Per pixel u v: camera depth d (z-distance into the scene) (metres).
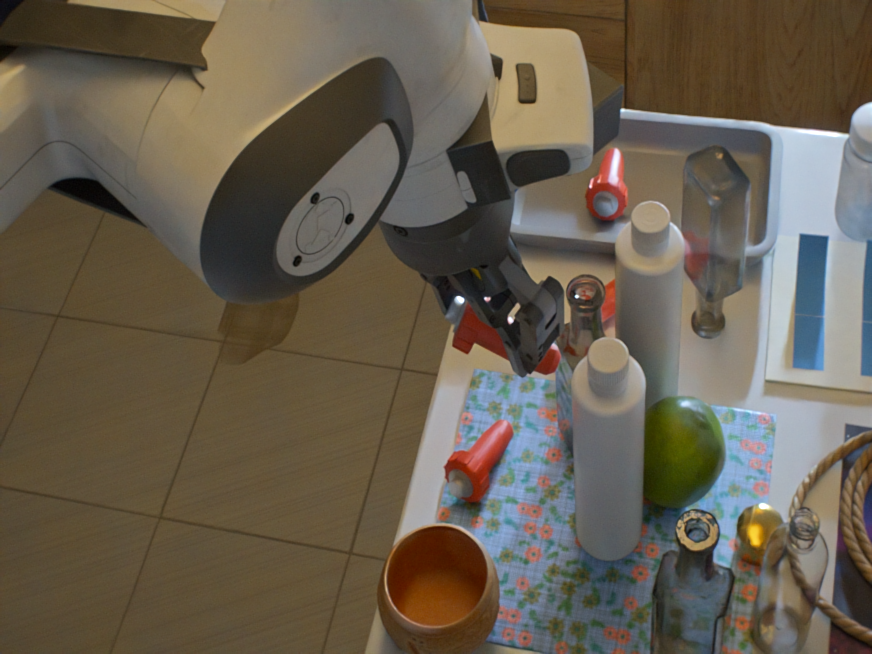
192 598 2.124
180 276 2.489
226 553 2.163
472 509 1.133
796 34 2.180
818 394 1.166
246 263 0.617
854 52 2.175
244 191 0.600
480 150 0.694
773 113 2.290
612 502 1.039
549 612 1.076
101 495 2.244
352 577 2.119
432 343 2.353
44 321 2.461
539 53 0.730
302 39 0.602
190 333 2.414
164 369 2.376
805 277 1.229
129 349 2.407
